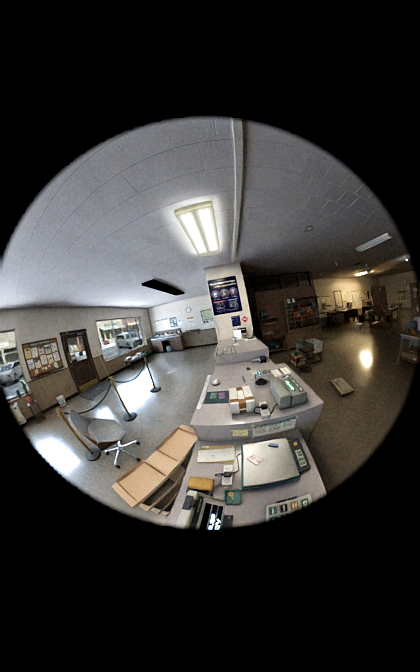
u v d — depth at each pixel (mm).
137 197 668
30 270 553
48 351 1810
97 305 3863
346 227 921
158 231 1297
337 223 933
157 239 1468
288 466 269
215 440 650
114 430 986
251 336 2898
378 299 2211
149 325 7779
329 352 2814
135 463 809
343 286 5525
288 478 194
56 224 397
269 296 4407
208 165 466
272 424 574
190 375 3759
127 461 806
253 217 1236
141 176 449
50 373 1693
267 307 4458
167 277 3161
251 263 3068
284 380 802
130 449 1052
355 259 2159
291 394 626
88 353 3355
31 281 725
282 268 3689
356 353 2015
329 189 399
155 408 2209
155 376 3963
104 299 3464
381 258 1298
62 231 533
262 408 650
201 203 937
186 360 5310
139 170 380
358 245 1299
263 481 231
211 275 3020
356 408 752
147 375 4102
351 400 957
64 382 2084
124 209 752
